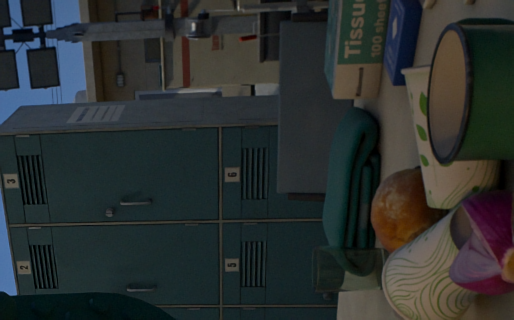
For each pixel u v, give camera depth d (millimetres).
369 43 946
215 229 2818
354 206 1014
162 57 5689
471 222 486
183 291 2969
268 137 2615
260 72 5673
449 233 522
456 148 418
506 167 545
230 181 2714
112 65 9405
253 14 5220
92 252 2932
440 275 549
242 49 5604
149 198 2788
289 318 2971
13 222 2909
